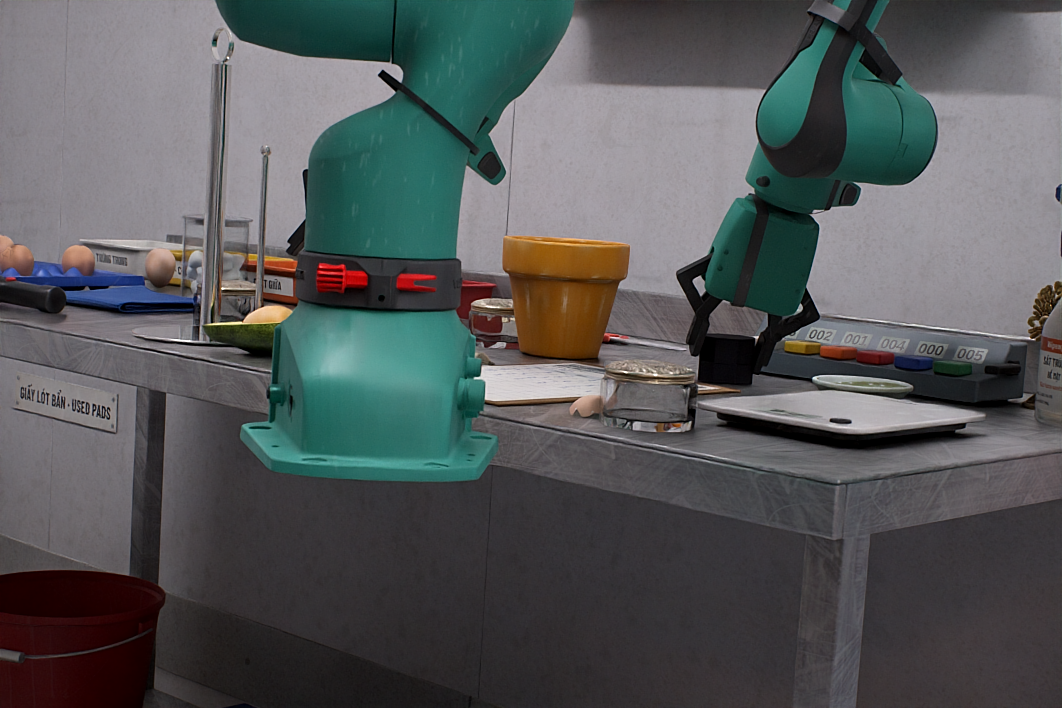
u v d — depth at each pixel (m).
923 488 1.411
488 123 1.863
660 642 2.449
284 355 1.318
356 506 2.860
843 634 1.375
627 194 2.462
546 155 2.560
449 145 1.296
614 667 2.506
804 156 1.657
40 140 3.439
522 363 1.963
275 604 3.006
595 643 2.529
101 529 3.344
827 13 1.643
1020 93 2.063
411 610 2.782
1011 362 1.849
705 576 2.393
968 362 1.876
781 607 2.312
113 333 2.006
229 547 3.085
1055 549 2.052
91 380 3.350
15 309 2.207
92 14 3.308
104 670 2.562
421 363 1.246
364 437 1.219
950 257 2.131
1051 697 2.062
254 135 3.002
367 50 1.297
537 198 2.575
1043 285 2.052
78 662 2.538
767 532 2.323
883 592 2.208
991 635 2.111
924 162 1.723
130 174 3.245
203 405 3.121
